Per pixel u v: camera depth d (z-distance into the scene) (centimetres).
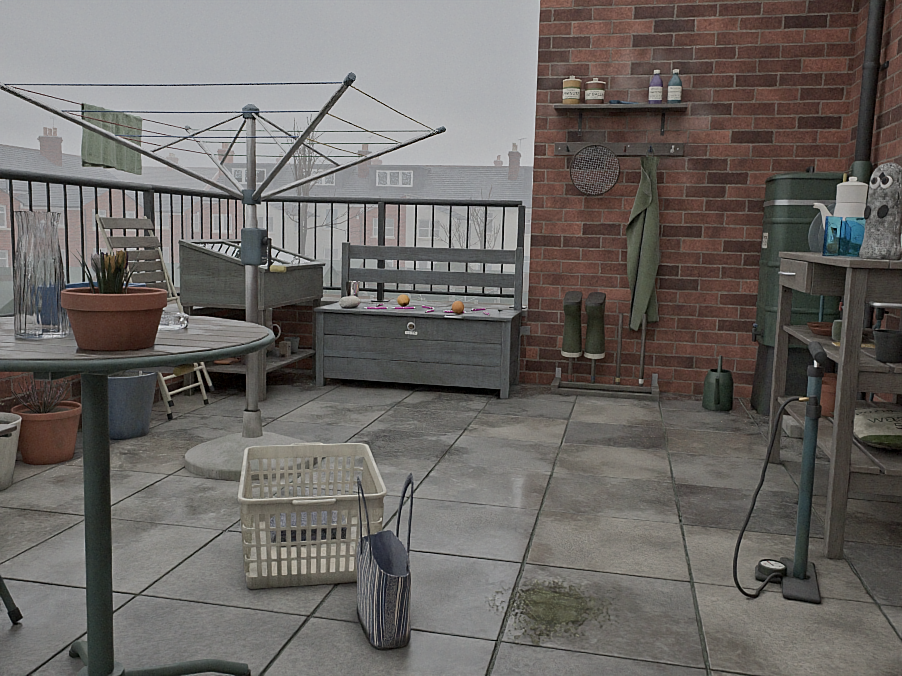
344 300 465.0
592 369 471.5
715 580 220.9
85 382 143.4
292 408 412.9
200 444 323.9
